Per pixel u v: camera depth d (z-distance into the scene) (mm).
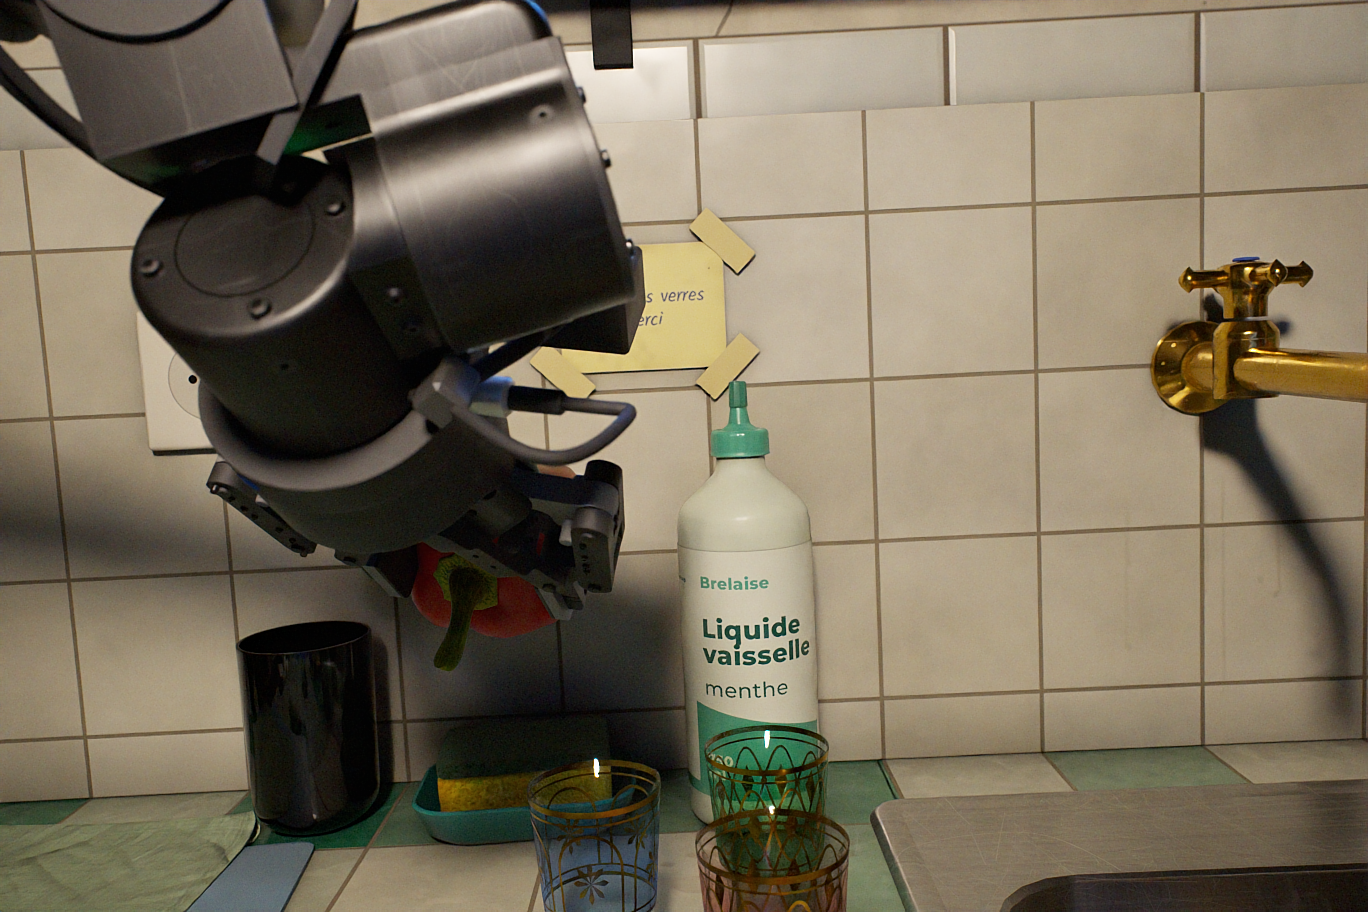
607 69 662
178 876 566
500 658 686
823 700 689
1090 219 659
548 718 690
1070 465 674
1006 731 691
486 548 361
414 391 284
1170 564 680
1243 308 597
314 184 255
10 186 657
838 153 655
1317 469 674
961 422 671
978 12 658
